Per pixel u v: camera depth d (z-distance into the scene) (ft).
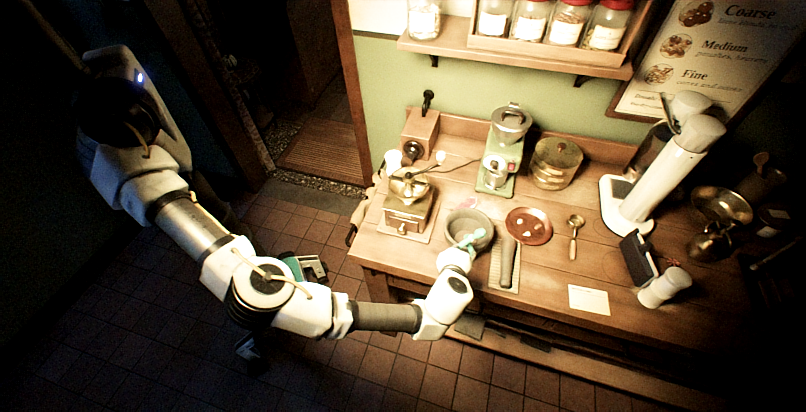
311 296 1.899
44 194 5.539
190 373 5.522
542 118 4.126
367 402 5.196
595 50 2.785
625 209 3.491
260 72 7.740
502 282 3.160
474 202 3.877
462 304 2.162
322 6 8.940
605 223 3.659
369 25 3.897
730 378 3.292
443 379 5.359
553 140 3.923
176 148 2.765
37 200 5.468
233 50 8.629
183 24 5.229
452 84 4.146
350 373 5.458
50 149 5.488
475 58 3.077
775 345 2.879
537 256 3.464
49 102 5.347
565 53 2.858
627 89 3.526
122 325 6.044
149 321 6.072
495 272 3.326
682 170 2.884
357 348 5.687
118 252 6.929
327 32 9.471
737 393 4.581
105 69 2.407
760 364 2.793
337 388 5.326
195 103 5.918
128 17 4.918
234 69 7.799
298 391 5.316
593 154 4.194
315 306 1.890
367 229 3.728
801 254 3.031
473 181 4.115
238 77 7.587
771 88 3.162
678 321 3.025
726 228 3.122
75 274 6.243
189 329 5.966
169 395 5.332
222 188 7.987
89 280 6.502
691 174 3.995
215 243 1.850
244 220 7.392
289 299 1.840
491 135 3.712
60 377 5.542
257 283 1.770
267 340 4.846
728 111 3.392
